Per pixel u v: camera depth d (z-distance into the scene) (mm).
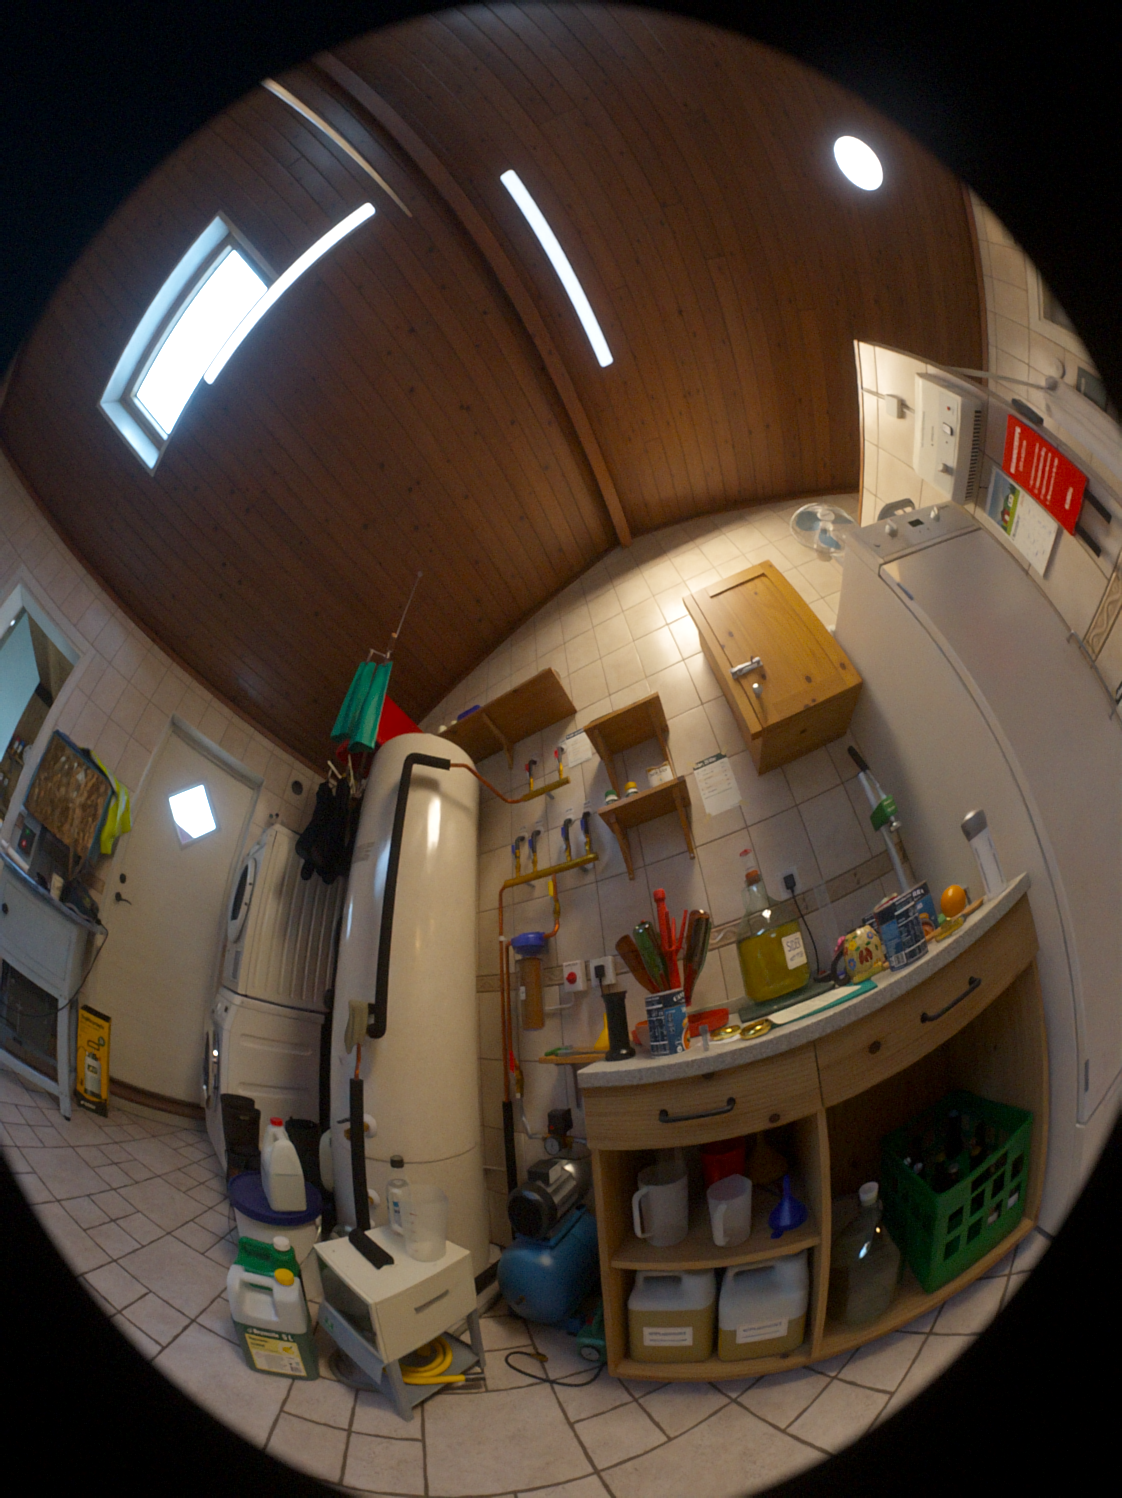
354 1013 755
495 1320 337
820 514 826
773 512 1600
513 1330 304
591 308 1043
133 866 939
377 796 1257
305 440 1137
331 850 1444
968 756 371
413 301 891
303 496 1318
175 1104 629
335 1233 383
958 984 237
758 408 1241
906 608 488
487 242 710
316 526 1456
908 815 661
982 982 199
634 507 2022
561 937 1244
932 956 286
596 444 1629
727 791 1150
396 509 1611
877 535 557
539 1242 492
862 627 708
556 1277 396
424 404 1299
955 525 394
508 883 1388
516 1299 359
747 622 1084
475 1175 744
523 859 1494
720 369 1149
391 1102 710
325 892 1691
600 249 763
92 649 678
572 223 654
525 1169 863
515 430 1563
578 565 2268
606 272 868
